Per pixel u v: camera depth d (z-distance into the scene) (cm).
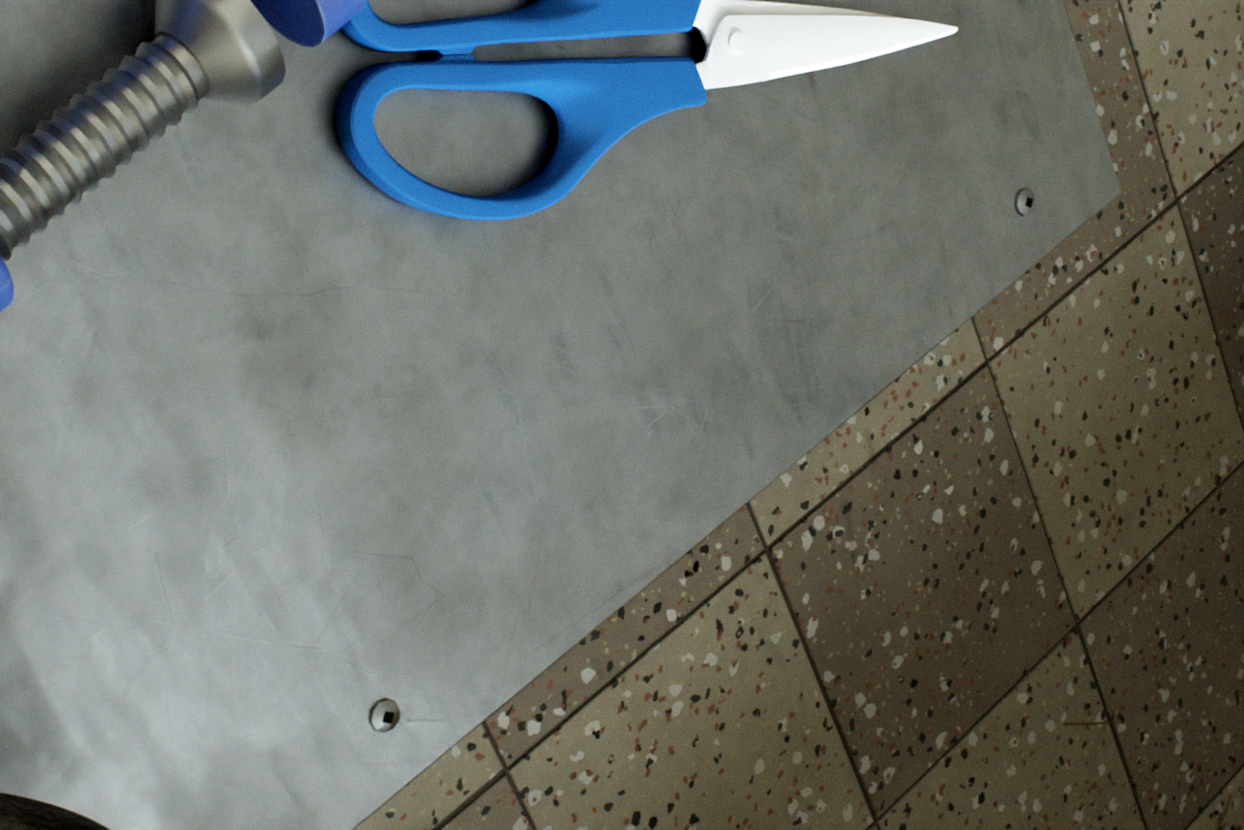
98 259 32.1
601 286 38.0
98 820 33.0
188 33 30.6
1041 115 44.7
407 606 36.1
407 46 34.3
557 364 37.6
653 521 39.3
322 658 35.2
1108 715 176.8
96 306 32.1
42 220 29.6
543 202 36.2
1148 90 172.1
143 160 32.4
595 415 38.2
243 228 33.5
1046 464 168.7
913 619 161.0
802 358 41.2
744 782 151.8
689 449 39.6
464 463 36.5
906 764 162.0
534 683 139.4
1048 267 166.6
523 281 36.9
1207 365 180.2
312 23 31.9
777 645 152.6
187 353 33.1
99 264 32.1
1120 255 171.8
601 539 38.6
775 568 151.9
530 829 140.4
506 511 37.2
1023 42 44.2
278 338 34.1
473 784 137.1
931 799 164.2
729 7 38.7
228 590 34.0
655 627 145.4
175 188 32.8
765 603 151.4
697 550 147.0
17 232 29.4
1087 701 174.7
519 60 36.0
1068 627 172.3
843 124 41.3
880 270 42.3
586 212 37.6
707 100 39.1
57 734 32.4
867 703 158.8
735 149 39.6
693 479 39.8
